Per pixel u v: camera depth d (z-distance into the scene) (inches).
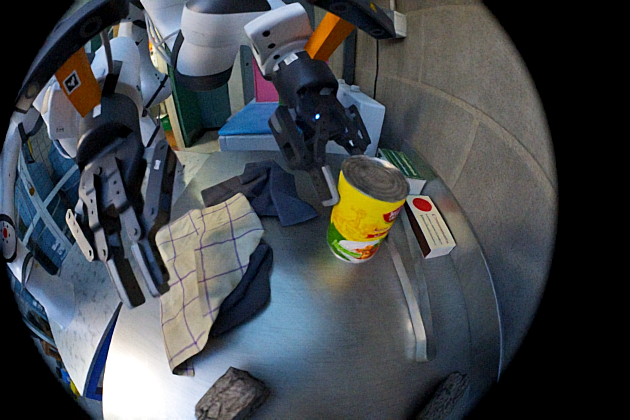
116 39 3.78
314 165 6.52
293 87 6.51
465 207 6.77
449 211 7.72
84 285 10.02
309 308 6.51
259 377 4.43
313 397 3.70
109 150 3.85
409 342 4.54
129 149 4.06
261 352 5.21
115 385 2.20
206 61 6.97
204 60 6.86
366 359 4.55
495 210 4.07
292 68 6.26
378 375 3.88
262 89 25.22
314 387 4.03
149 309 6.00
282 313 6.41
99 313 8.53
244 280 6.27
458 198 7.50
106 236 3.37
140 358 4.05
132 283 3.66
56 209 15.96
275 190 10.86
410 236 8.13
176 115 80.64
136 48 5.08
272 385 4.18
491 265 3.79
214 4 4.00
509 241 2.70
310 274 7.67
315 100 6.99
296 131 6.15
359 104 14.13
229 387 3.17
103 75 3.09
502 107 2.33
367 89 22.98
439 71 7.03
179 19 7.01
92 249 3.04
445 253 7.16
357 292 6.80
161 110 116.29
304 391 3.94
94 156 3.56
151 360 4.17
